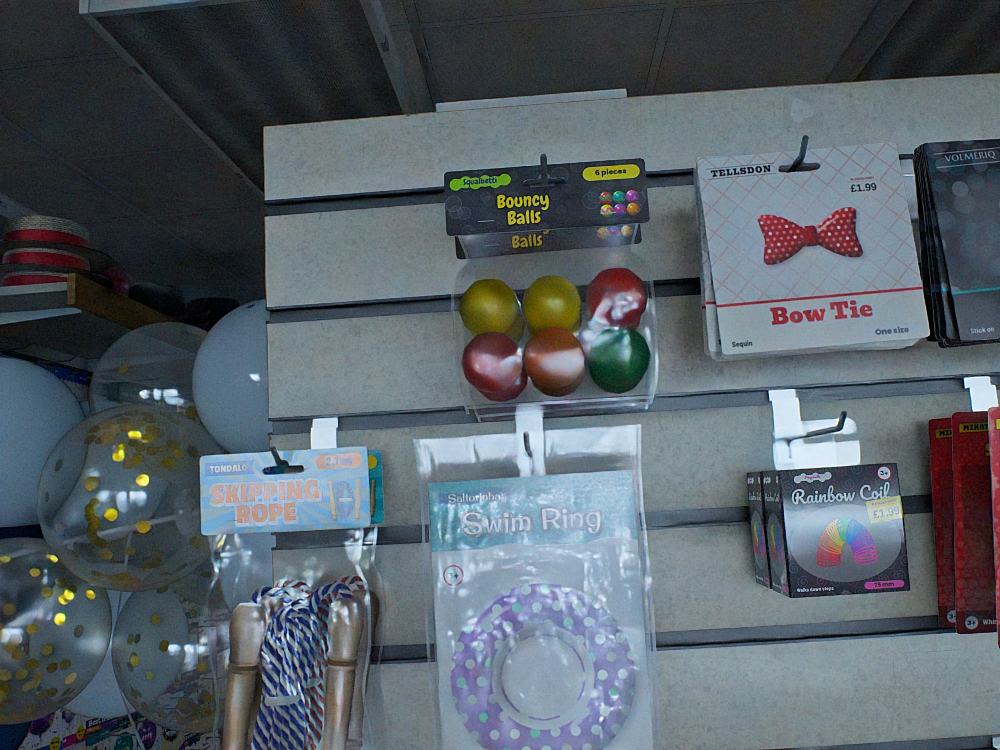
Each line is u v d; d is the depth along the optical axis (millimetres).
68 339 2283
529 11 2067
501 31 2151
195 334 1148
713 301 656
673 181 811
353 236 808
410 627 759
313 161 821
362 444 782
